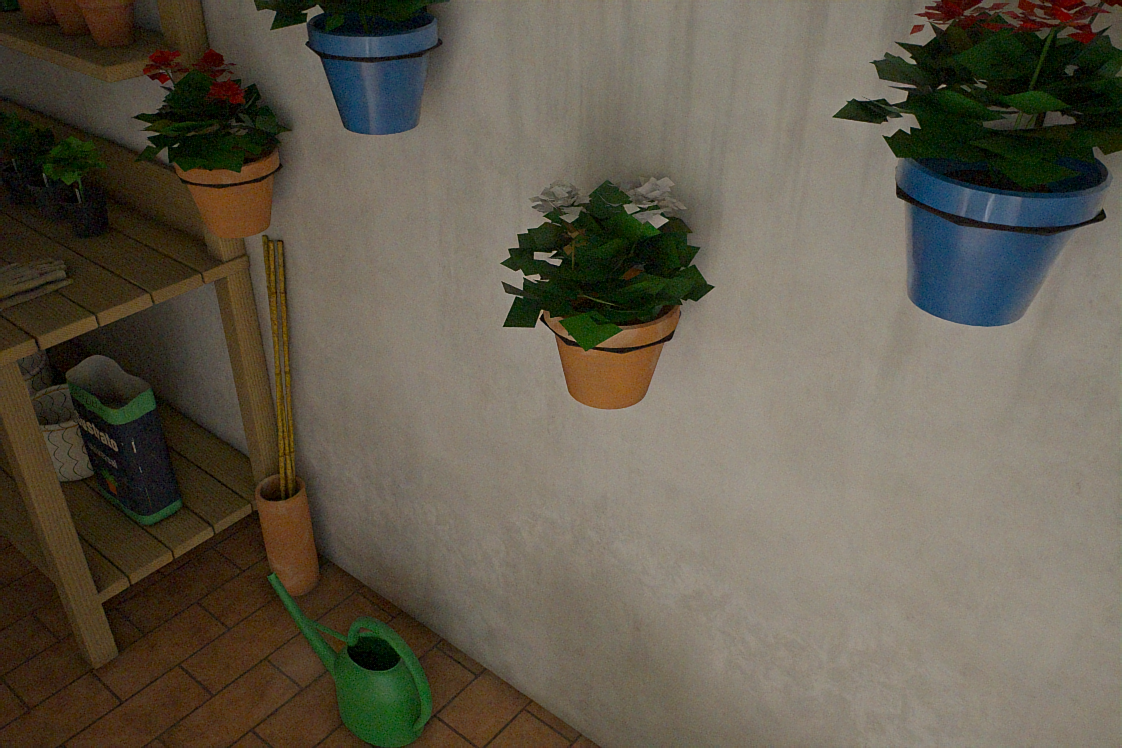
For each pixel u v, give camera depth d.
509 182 1.504
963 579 1.272
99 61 1.759
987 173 0.967
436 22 1.386
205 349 2.452
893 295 1.166
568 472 1.713
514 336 1.652
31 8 1.970
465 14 1.417
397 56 1.336
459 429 1.875
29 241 2.153
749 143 1.205
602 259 1.220
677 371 1.444
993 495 1.192
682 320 1.396
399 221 1.722
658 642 1.753
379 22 1.471
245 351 2.206
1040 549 1.182
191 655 2.231
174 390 2.690
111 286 1.971
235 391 2.443
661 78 1.247
